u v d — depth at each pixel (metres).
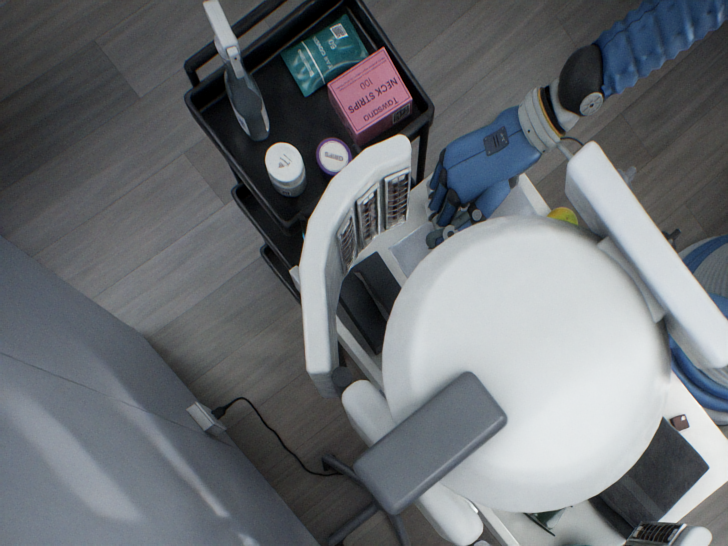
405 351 0.752
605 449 0.760
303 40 1.260
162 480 0.999
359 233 1.049
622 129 2.176
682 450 1.300
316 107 1.271
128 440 1.002
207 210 2.034
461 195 1.093
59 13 2.007
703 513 2.180
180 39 2.039
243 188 1.539
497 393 0.740
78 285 1.992
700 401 2.008
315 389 2.055
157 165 2.023
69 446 0.772
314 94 1.272
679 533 0.991
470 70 2.128
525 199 1.316
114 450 0.906
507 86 2.139
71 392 0.939
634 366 0.763
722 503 2.187
